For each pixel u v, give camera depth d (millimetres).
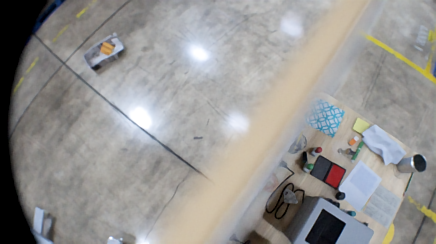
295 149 911
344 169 971
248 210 68
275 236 896
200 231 61
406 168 911
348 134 1032
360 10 87
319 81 76
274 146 69
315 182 964
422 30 2399
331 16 86
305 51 80
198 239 61
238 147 69
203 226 62
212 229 61
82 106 2081
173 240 60
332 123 1045
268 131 70
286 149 74
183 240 60
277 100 74
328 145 1016
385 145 992
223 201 64
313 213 751
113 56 2182
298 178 970
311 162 992
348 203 934
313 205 777
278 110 73
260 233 900
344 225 736
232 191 65
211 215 63
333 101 1085
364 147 1012
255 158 68
